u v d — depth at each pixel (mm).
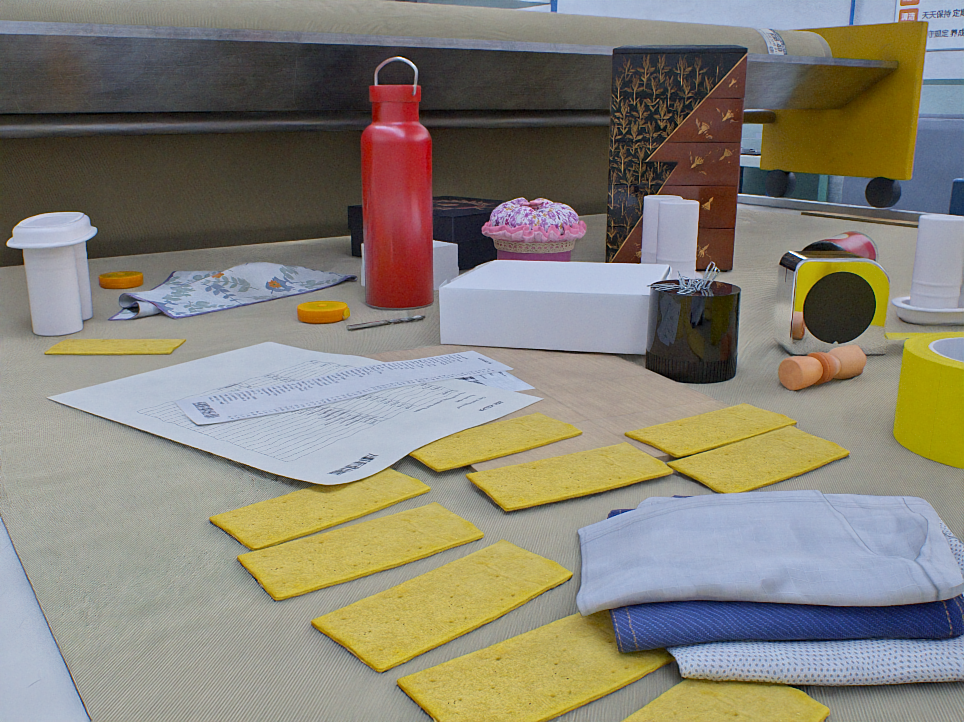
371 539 449
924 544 359
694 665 334
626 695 334
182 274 1132
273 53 1048
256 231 1377
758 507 429
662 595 355
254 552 437
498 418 619
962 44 4604
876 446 578
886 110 1723
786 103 1688
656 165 1155
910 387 567
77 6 975
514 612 390
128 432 604
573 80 1342
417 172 932
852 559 359
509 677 340
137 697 333
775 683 336
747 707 323
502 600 394
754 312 953
